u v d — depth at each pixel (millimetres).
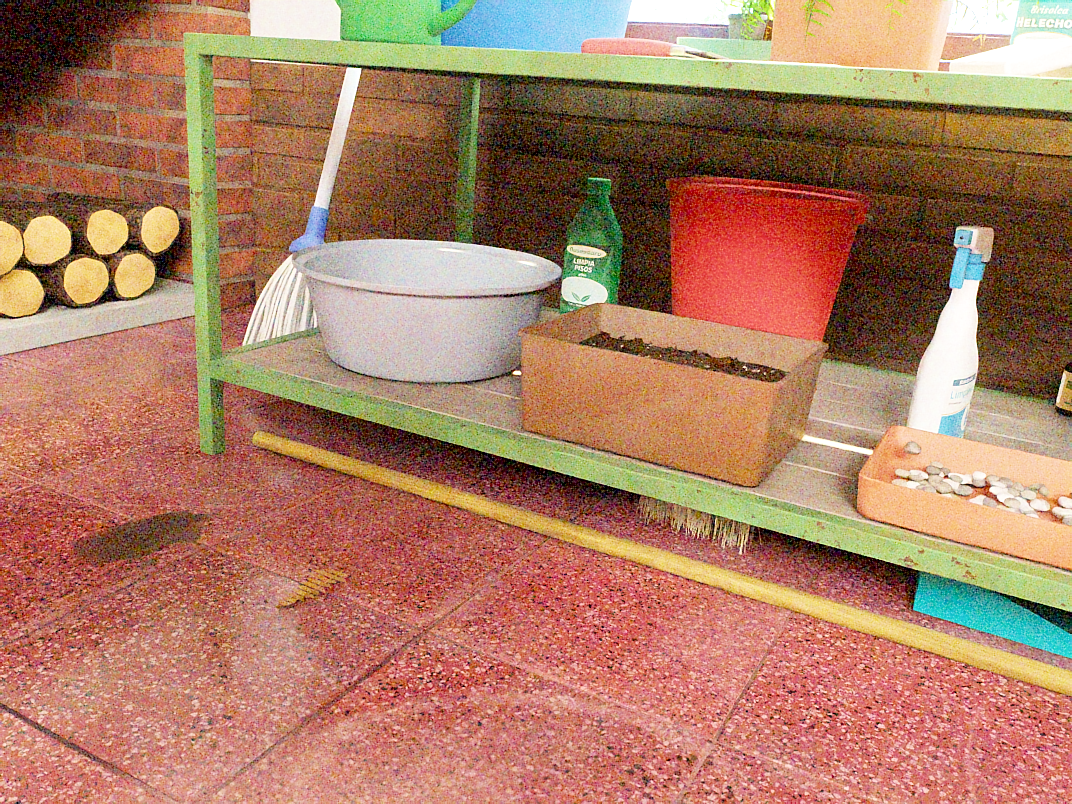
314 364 1328
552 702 863
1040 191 1423
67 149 2276
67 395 1553
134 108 2139
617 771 780
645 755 802
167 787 727
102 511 1164
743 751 819
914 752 830
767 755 813
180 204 2137
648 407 1034
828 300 1357
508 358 1322
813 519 945
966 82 791
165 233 2020
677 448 1032
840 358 1625
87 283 1874
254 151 2148
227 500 1218
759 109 1593
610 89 1711
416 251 1526
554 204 1817
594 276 1600
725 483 1017
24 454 1312
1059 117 1304
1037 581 857
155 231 1997
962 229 1074
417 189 1957
